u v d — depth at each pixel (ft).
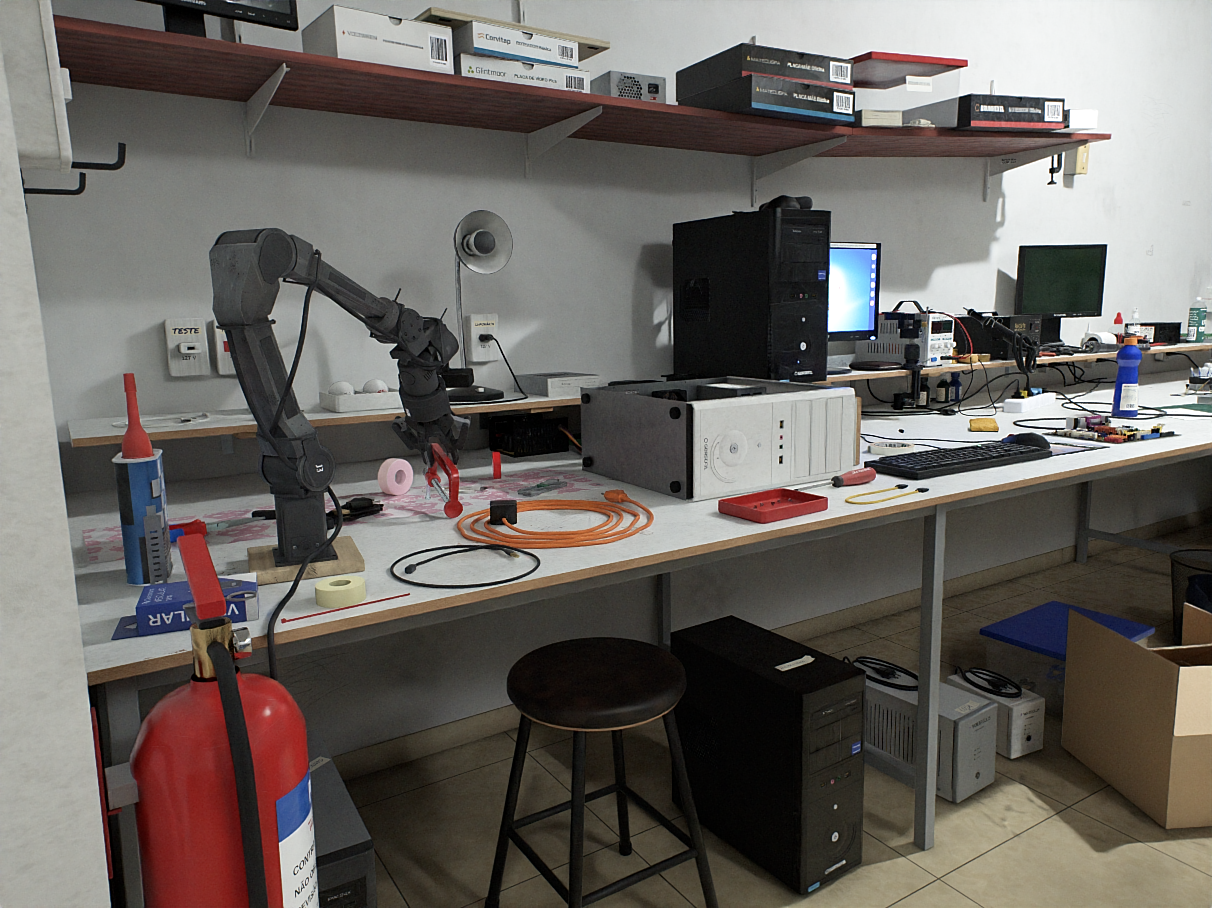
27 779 2.097
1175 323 11.896
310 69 5.167
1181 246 12.968
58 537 2.064
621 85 6.606
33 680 2.076
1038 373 11.475
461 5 6.718
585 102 6.066
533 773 7.033
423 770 7.118
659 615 8.410
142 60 4.980
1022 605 10.702
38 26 2.125
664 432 5.266
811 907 5.444
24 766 2.090
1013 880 5.684
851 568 9.992
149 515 3.520
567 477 5.912
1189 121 12.611
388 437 6.833
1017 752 7.135
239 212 6.062
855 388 9.645
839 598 9.946
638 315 7.960
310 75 5.296
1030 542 11.883
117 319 5.755
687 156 8.028
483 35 5.867
